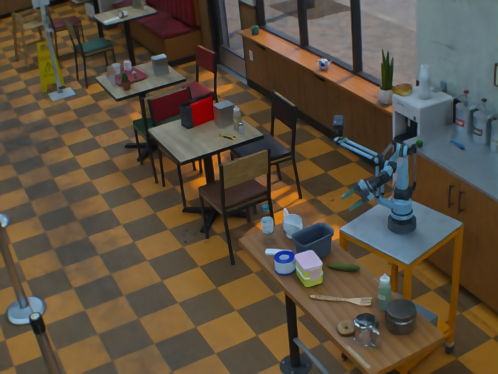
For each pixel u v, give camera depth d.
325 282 3.551
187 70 8.913
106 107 8.157
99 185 6.580
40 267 5.528
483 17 4.531
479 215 4.329
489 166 4.446
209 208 5.963
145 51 9.724
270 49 7.029
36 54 10.193
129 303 5.052
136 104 8.138
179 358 4.525
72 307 5.063
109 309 5.012
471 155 4.587
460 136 4.827
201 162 6.537
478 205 4.308
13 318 4.955
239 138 5.435
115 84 6.674
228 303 4.961
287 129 7.206
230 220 5.867
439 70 5.131
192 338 4.680
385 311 3.229
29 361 4.597
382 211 4.009
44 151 7.326
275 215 5.869
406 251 3.666
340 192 6.081
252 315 4.828
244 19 7.803
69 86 8.882
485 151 4.616
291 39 7.142
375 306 3.356
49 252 5.699
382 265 5.162
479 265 4.480
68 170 6.901
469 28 4.689
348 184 6.181
